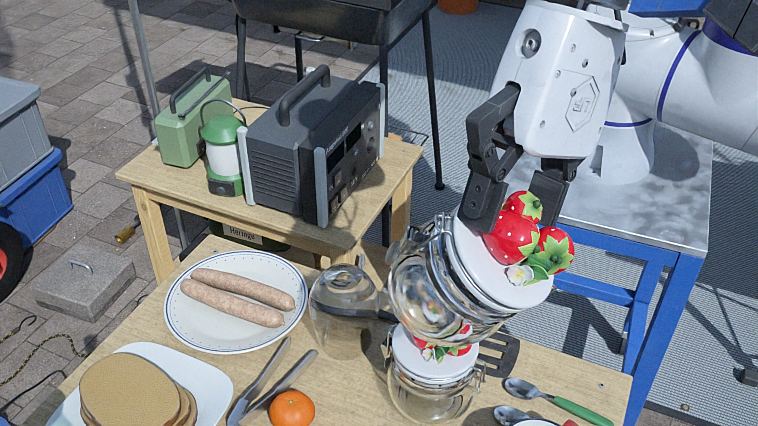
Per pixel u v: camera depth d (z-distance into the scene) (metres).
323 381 0.889
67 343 1.887
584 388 0.884
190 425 0.812
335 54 3.235
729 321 1.969
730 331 1.940
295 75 3.073
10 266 1.991
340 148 1.450
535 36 0.484
